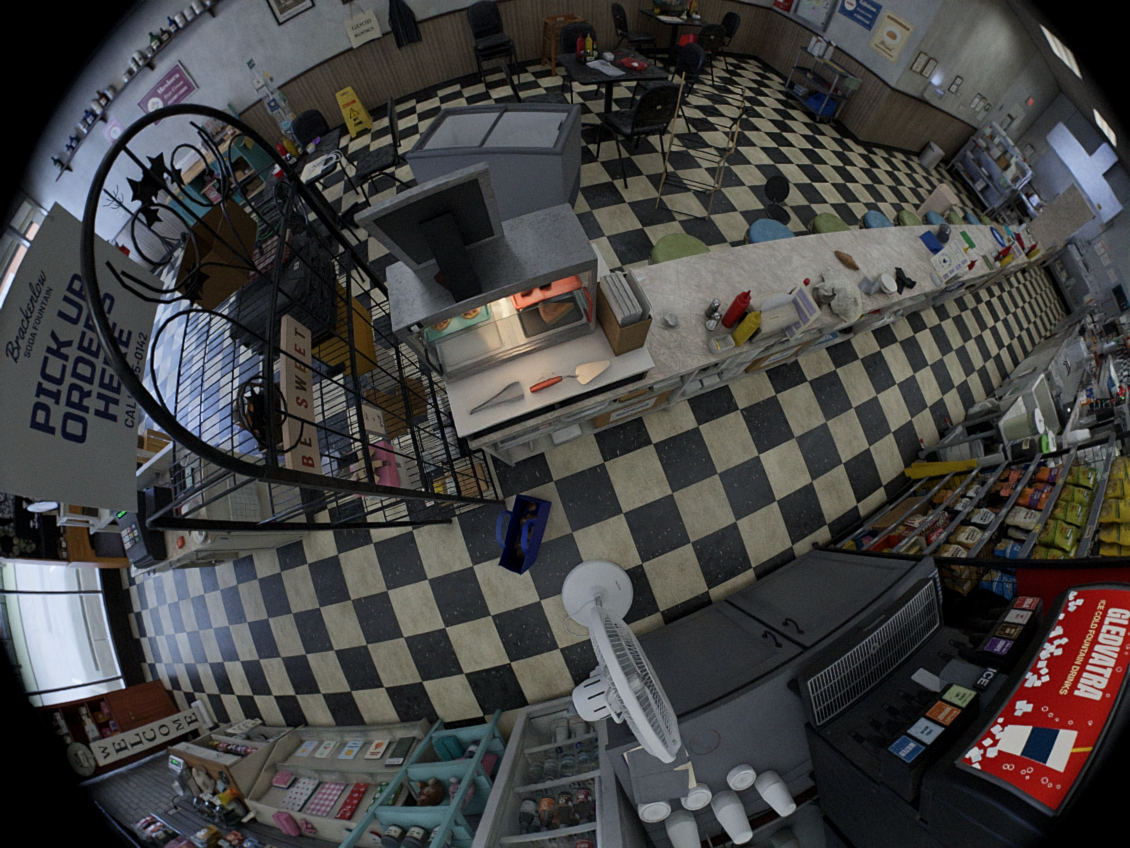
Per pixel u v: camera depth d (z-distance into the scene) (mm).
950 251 1346
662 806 698
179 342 2245
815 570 1451
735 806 644
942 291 1979
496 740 1432
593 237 2352
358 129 2802
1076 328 1402
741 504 1930
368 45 2043
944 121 2235
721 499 1938
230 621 1664
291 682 1598
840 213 2526
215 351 2194
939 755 264
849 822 411
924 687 509
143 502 900
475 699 1659
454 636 1751
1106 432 628
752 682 888
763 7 2433
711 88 3030
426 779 1082
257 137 386
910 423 2047
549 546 1880
